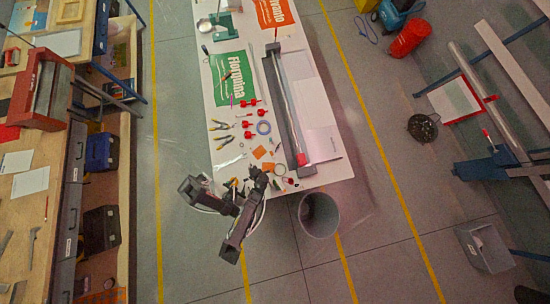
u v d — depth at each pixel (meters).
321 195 1.543
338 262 1.811
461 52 1.838
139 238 1.858
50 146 1.217
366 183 2.043
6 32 1.572
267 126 1.275
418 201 1.991
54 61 1.289
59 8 1.628
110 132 2.005
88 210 1.766
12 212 1.094
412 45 2.312
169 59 2.520
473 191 2.029
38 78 1.212
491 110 1.666
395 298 1.727
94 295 1.564
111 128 2.019
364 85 2.425
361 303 1.713
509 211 1.871
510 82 1.682
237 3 1.560
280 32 1.525
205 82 1.376
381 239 1.876
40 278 0.996
